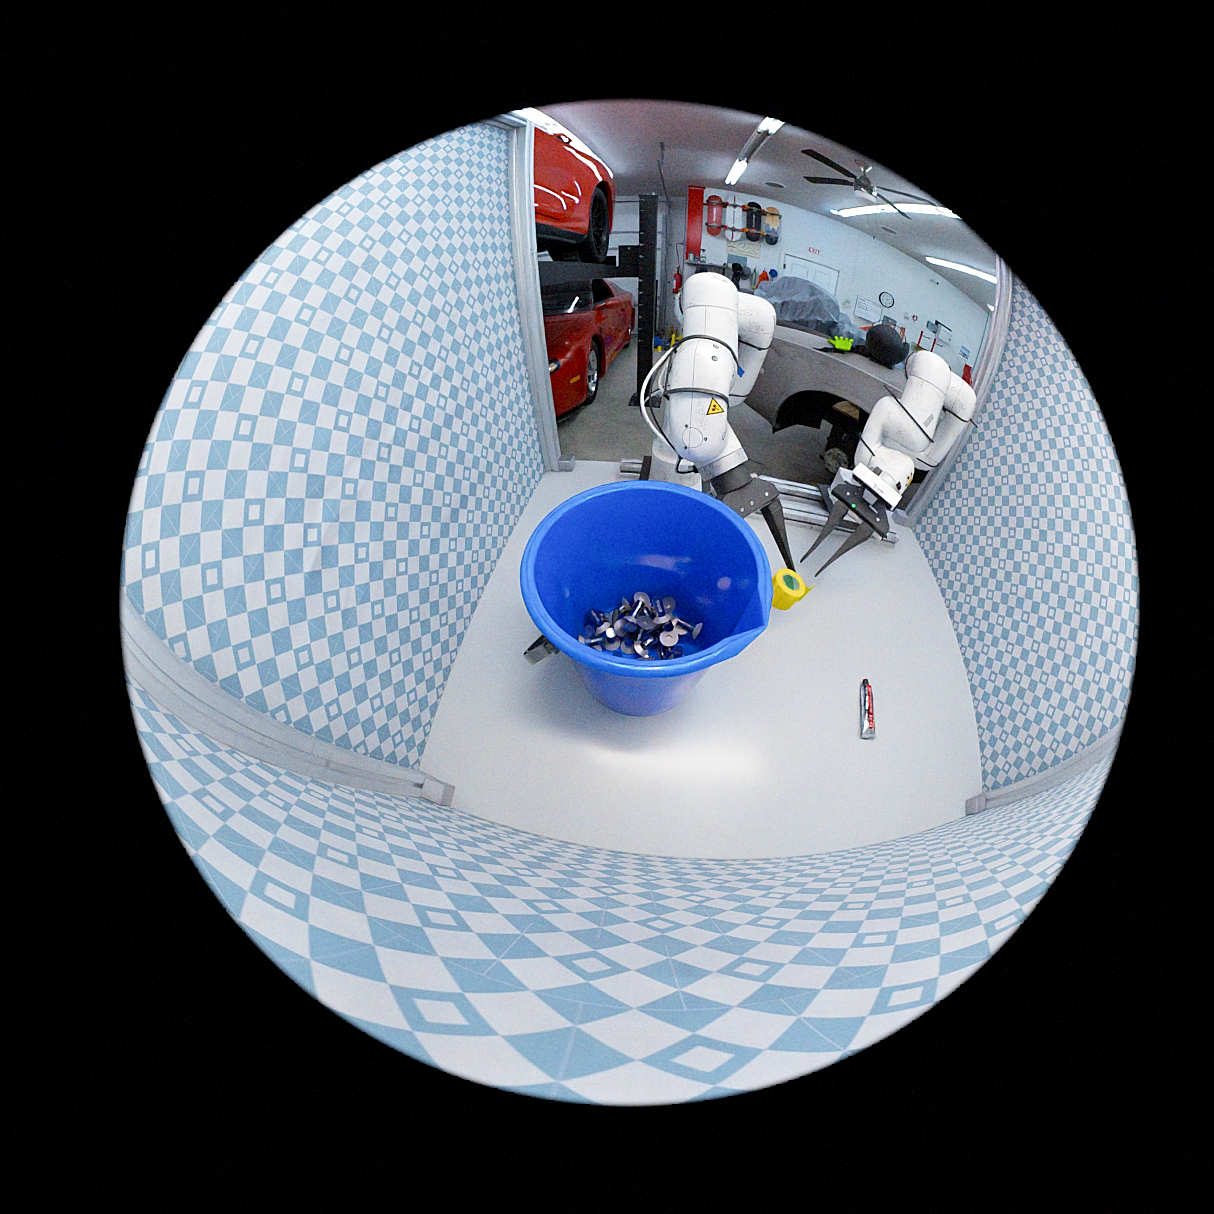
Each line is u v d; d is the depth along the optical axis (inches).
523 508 30.89
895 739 18.03
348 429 9.68
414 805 12.59
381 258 5.93
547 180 20.67
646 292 73.65
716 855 15.02
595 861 11.97
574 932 4.49
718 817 16.37
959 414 13.61
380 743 14.00
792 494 31.94
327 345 6.49
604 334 100.98
